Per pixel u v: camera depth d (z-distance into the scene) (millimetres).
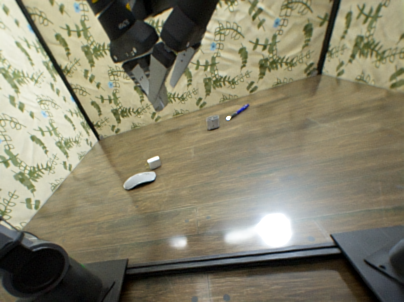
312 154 424
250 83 848
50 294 216
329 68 750
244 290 255
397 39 497
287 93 748
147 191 512
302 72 812
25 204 583
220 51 768
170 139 749
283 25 706
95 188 619
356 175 344
